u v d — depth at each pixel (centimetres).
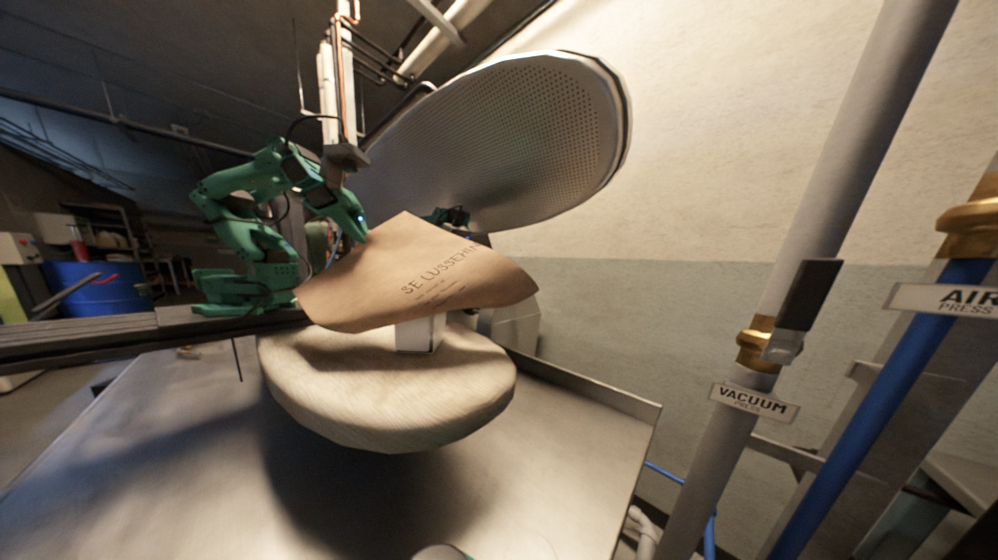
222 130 292.6
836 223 19.5
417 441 19.0
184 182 534.1
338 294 26.2
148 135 316.0
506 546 23.7
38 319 141.9
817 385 51.9
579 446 37.4
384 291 25.2
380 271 27.8
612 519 26.8
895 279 44.0
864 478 23.5
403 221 32.7
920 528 41.1
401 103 47.5
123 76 207.1
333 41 94.5
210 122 275.4
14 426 106.6
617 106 25.7
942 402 20.9
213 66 190.5
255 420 39.5
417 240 30.9
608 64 25.5
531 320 90.0
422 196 57.4
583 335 88.2
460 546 23.5
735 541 65.3
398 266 27.9
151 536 23.0
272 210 136.5
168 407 41.6
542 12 83.0
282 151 26.6
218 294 33.8
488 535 24.6
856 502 24.8
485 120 34.2
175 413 40.2
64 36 169.6
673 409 71.4
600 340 84.0
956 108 38.5
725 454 26.4
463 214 41.7
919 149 40.9
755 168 54.0
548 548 23.7
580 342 89.4
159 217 521.7
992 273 18.8
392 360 28.6
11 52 186.7
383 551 22.8
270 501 26.8
